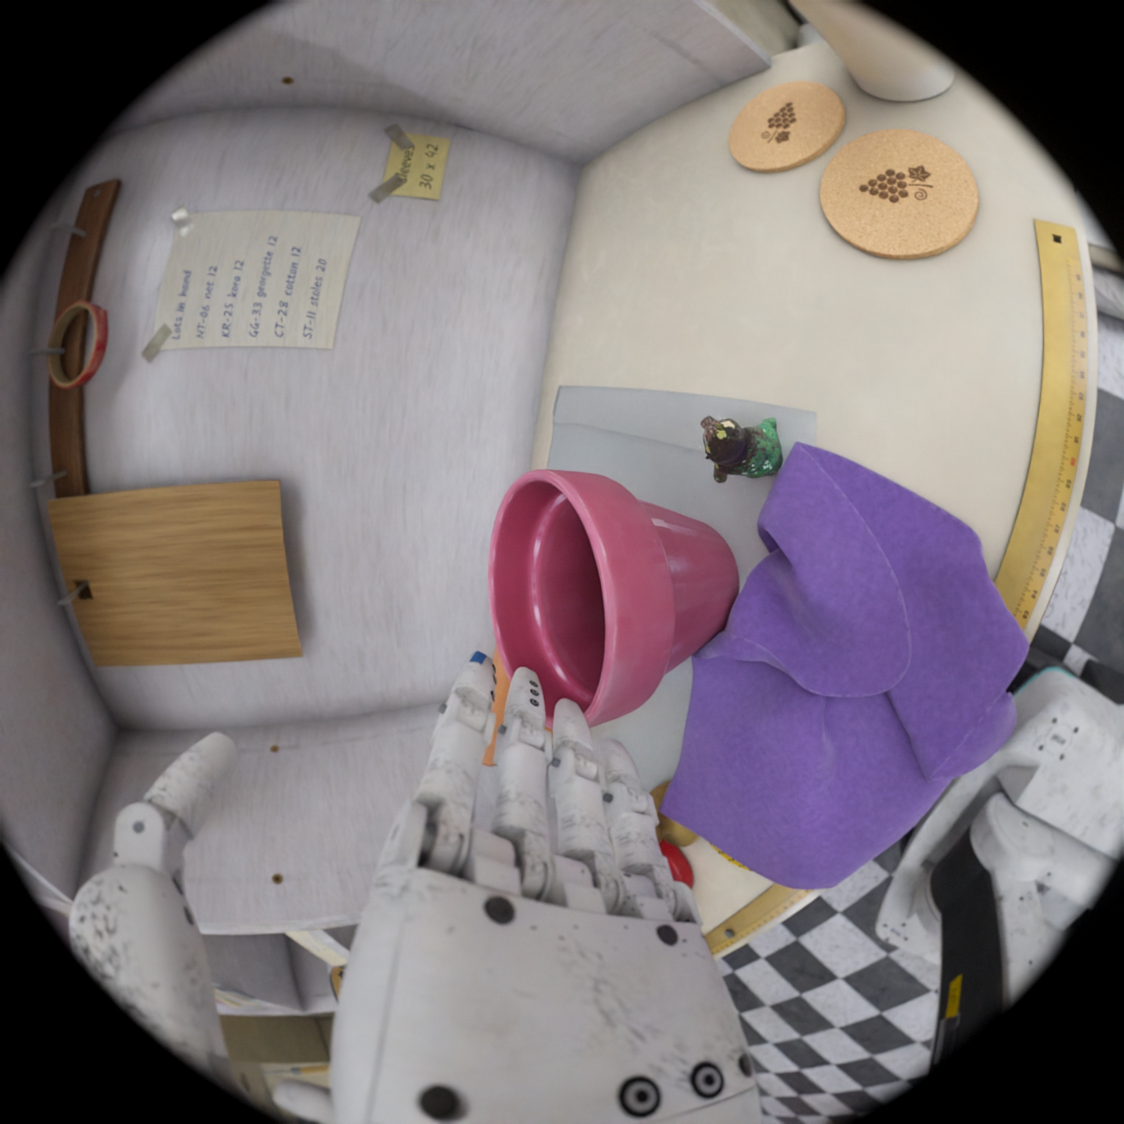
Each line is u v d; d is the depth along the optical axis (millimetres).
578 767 109
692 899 73
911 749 129
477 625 535
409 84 161
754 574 204
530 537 263
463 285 346
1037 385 70
